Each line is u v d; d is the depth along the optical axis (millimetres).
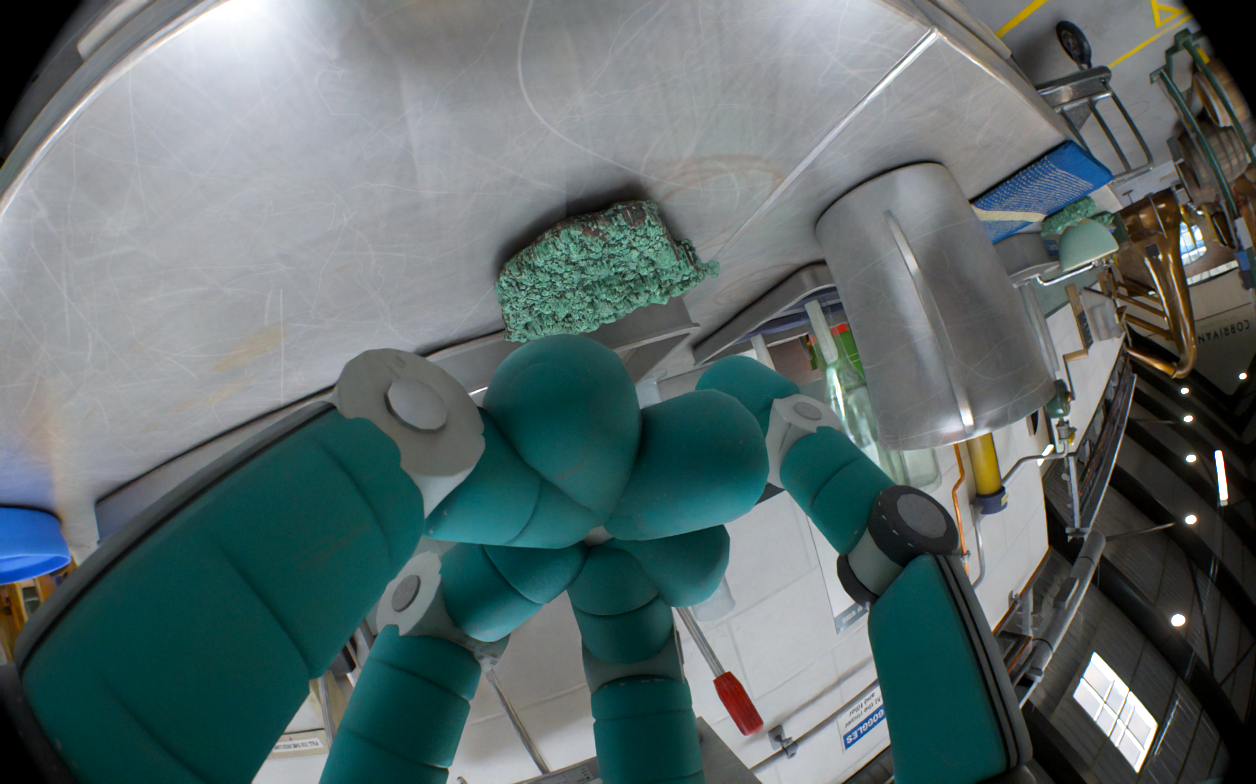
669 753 56
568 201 133
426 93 66
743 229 207
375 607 607
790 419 82
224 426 170
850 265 200
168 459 159
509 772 612
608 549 62
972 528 1011
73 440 71
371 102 61
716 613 765
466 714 53
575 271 152
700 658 743
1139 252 4162
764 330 476
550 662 673
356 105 60
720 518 56
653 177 134
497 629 59
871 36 74
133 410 97
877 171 167
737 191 161
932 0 85
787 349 842
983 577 923
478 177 103
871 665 848
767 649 782
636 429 54
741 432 54
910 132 131
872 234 180
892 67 88
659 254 160
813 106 109
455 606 56
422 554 65
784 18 68
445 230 121
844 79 95
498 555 58
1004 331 149
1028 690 1094
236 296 92
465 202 112
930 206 158
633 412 52
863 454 75
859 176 170
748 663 767
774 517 825
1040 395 143
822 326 376
